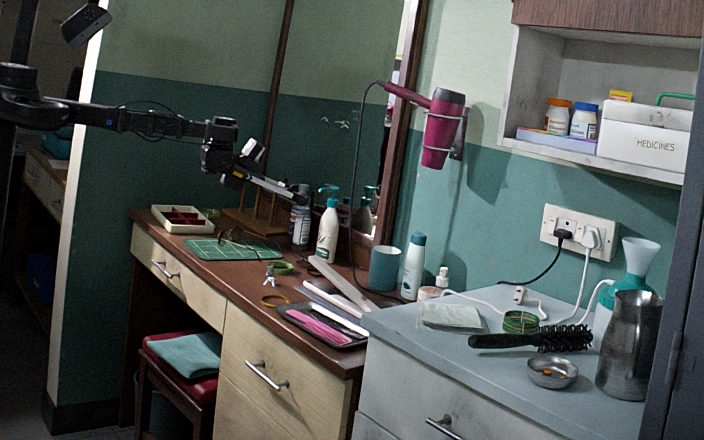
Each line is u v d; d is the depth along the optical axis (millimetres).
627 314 906
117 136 1793
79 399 1667
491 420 894
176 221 1741
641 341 889
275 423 1214
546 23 1275
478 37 1648
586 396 881
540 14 1288
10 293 2348
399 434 1000
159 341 1521
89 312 1711
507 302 1272
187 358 1474
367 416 1063
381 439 1023
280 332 1230
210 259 1525
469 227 1547
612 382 887
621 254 1281
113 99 1784
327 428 1113
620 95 1309
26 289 2257
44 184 2173
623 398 875
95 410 1699
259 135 2170
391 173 1694
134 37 1831
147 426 1564
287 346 1231
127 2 1811
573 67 1441
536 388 890
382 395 1042
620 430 785
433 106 1553
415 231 1581
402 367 1026
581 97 1412
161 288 1867
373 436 1036
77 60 3554
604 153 1167
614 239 1281
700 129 703
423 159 1550
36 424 1621
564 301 1341
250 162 1572
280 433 1199
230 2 2075
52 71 3441
